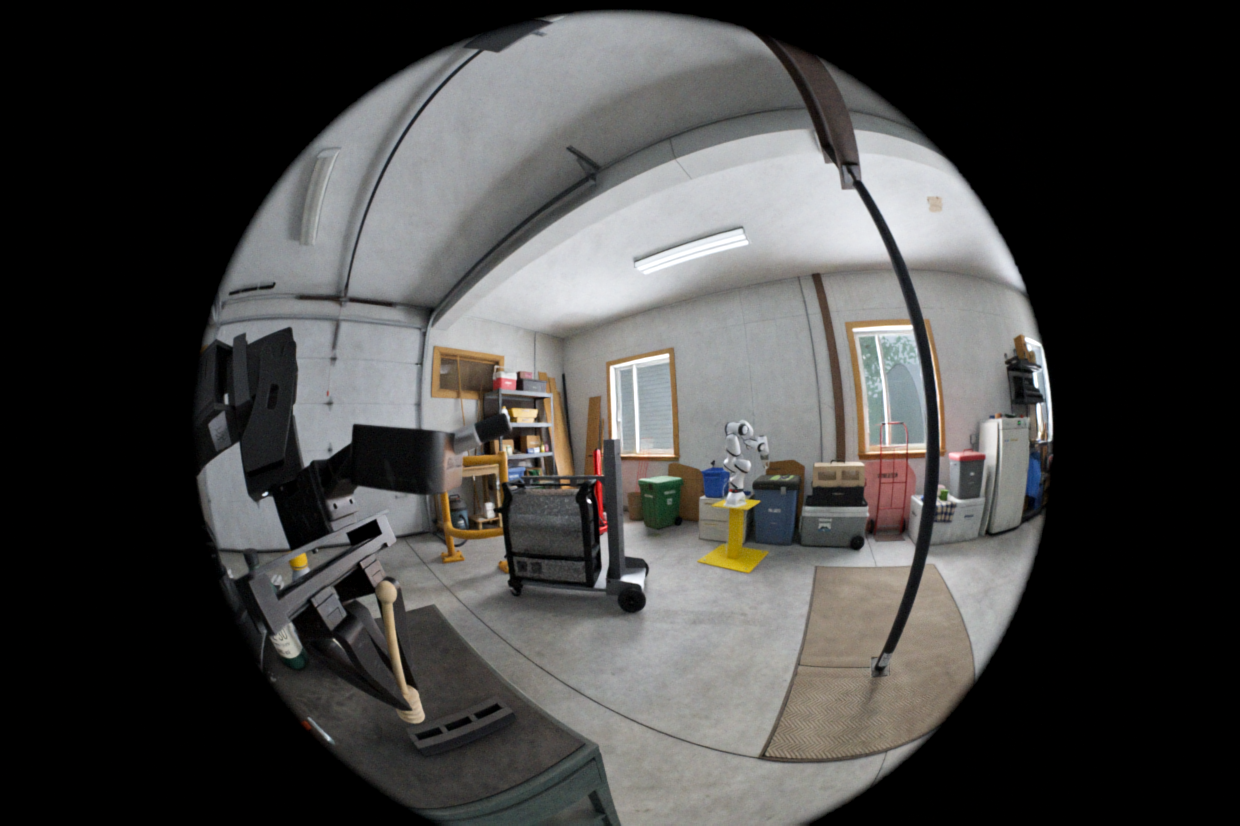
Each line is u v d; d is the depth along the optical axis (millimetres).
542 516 1914
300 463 89
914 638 720
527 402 4644
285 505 75
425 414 3349
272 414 69
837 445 2744
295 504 78
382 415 2825
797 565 2103
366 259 1815
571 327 4808
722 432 3634
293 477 80
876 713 421
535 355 4847
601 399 4819
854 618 1172
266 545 1271
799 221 1870
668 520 3583
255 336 1144
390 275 2265
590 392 4962
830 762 304
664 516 3541
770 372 3232
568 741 214
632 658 1270
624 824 255
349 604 111
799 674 906
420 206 1460
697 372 3813
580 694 994
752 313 3310
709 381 3717
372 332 2638
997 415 1083
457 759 140
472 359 3967
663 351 4089
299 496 80
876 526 2262
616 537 1887
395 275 2302
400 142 687
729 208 1896
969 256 899
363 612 116
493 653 1237
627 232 2333
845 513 2206
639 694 993
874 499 2436
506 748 185
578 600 1915
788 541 2555
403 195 1251
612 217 2100
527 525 1928
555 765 172
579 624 1607
